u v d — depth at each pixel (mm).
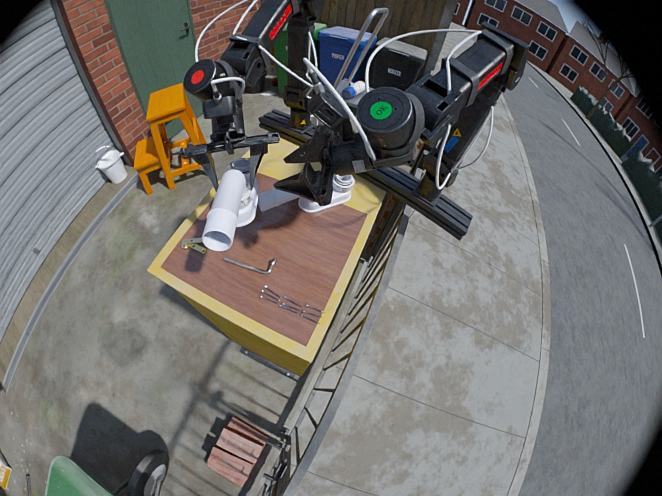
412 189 610
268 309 494
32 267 1377
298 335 475
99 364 1224
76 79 1028
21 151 914
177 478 1007
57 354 1202
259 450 1022
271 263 524
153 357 1286
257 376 1292
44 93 849
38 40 536
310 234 572
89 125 1386
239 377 1283
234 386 1261
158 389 1212
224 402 1220
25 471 755
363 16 1736
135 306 1405
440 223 600
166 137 1761
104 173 1802
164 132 1710
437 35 1584
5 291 1138
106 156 1717
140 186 1839
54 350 1209
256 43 304
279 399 1247
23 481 707
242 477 955
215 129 354
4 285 1119
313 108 254
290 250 552
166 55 1466
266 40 322
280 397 1252
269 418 1201
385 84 1925
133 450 1038
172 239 555
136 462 1009
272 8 292
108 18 797
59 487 503
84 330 1301
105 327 1328
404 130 224
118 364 1242
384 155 279
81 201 1683
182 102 1282
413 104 217
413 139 247
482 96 321
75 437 994
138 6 912
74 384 1141
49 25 526
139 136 1747
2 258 1051
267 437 1106
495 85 288
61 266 1484
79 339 1271
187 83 288
